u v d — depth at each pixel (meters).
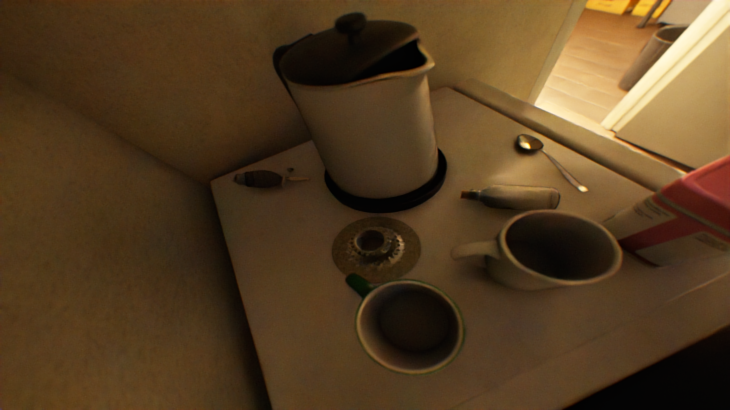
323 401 0.241
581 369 0.219
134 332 0.212
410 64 0.248
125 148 0.365
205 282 0.328
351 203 0.345
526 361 0.229
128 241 0.266
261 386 0.295
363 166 0.268
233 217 0.403
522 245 0.283
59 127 0.285
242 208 0.410
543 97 1.579
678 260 0.223
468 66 0.520
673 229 0.208
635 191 0.300
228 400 0.247
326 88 0.187
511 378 0.225
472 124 0.418
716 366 0.235
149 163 0.393
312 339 0.275
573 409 0.267
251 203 0.413
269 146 0.495
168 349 0.228
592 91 1.526
